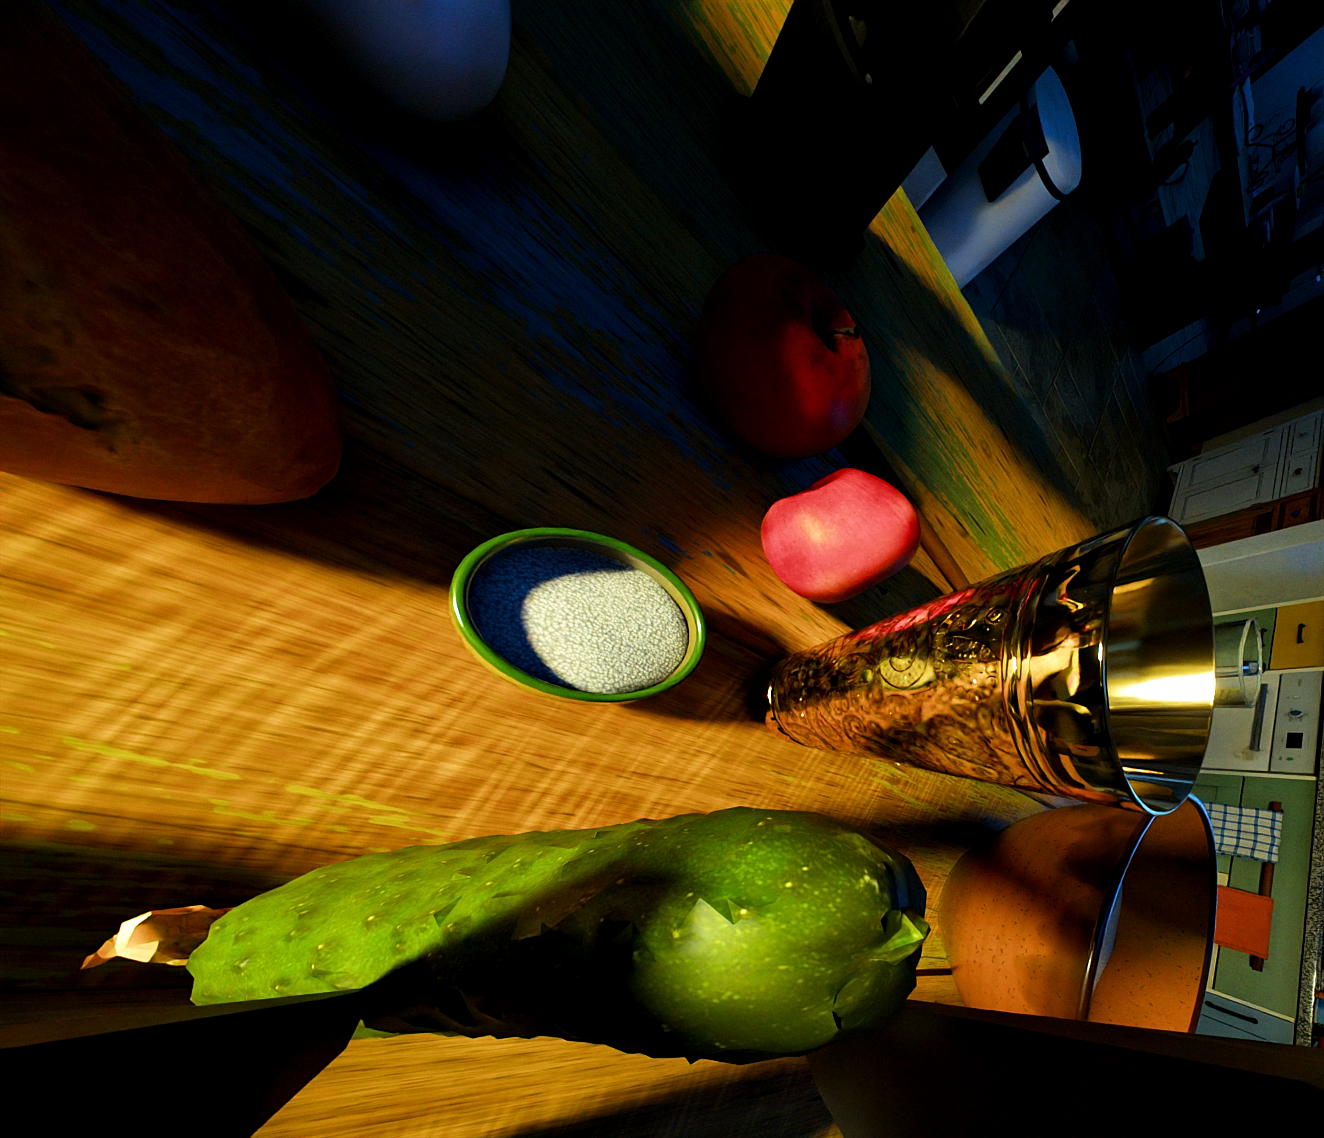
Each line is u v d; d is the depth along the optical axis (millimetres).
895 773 263
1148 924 333
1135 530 81
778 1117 217
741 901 51
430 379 127
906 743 126
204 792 105
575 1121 159
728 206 183
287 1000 50
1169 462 3176
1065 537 399
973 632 97
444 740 132
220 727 106
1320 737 1698
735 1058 51
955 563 268
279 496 99
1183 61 1744
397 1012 62
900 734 125
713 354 152
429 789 130
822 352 149
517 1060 147
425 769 130
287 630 112
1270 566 1849
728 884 53
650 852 63
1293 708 1739
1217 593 2078
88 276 63
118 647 97
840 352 159
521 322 140
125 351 69
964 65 155
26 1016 92
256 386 81
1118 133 1979
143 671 99
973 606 102
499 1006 54
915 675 111
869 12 144
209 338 74
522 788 145
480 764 138
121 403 72
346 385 117
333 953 65
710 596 184
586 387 153
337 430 98
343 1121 122
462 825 135
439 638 130
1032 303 1839
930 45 136
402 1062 129
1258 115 3746
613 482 159
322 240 113
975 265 1302
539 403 144
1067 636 79
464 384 132
